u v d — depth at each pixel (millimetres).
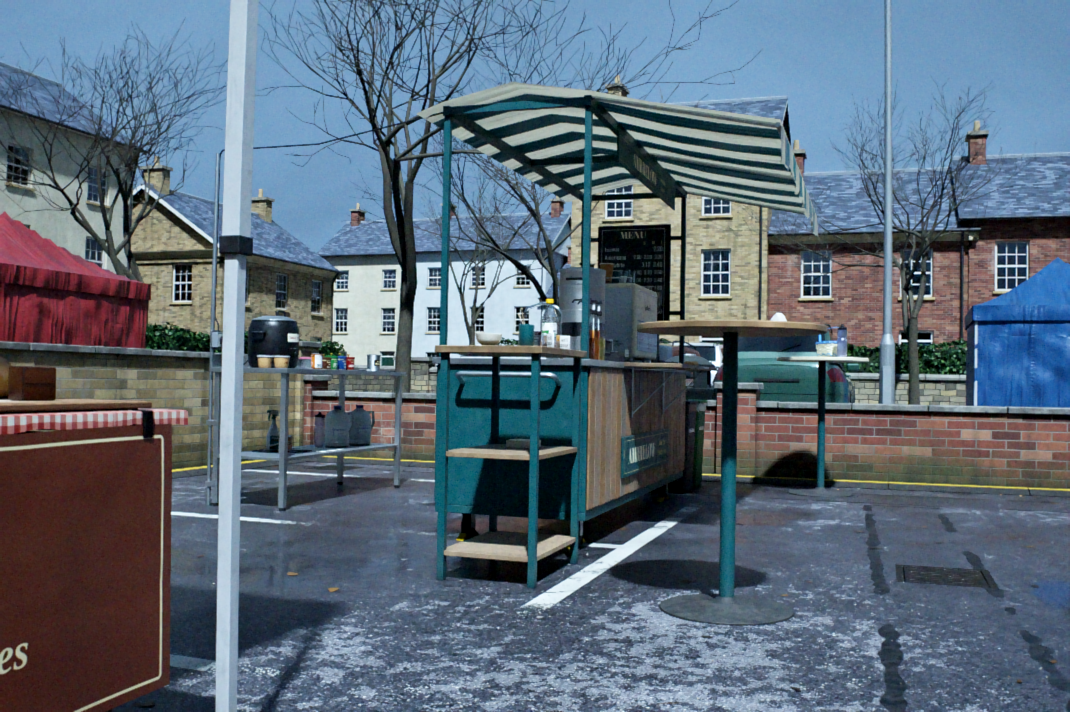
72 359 7057
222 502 2016
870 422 8223
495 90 4981
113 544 1804
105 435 1788
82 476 1730
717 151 5447
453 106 5111
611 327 6162
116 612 1811
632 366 5370
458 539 5077
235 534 2022
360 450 6931
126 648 1835
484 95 5025
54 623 1667
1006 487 7747
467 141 5666
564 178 6896
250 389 9104
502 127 5581
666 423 6513
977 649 3082
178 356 8114
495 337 4055
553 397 4842
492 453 4016
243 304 2042
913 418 8117
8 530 1578
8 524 1578
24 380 1786
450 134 5070
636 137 5677
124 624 1830
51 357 6872
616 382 5273
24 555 1608
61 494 1682
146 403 1964
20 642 1598
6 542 1574
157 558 1914
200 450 8431
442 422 4075
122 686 1825
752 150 5241
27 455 1618
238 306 2026
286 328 6279
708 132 5020
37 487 1635
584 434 4787
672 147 5672
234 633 2020
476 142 5723
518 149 6042
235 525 2022
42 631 1642
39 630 1636
